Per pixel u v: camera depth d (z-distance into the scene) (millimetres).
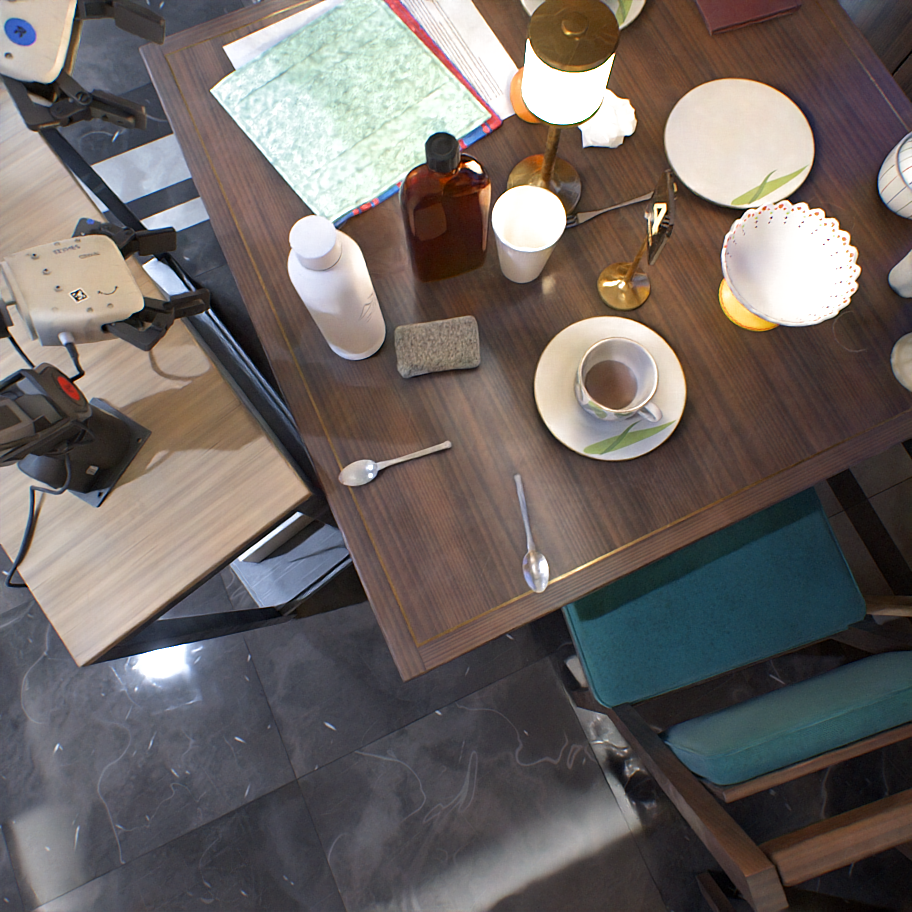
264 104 814
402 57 830
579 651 959
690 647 941
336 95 818
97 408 654
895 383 744
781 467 722
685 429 732
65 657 1391
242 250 780
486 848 1312
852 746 623
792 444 728
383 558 700
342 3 849
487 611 688
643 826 1321
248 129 809
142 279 740
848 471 1483
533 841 1315
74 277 601
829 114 823
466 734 1359
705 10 843
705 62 840
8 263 585
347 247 573
